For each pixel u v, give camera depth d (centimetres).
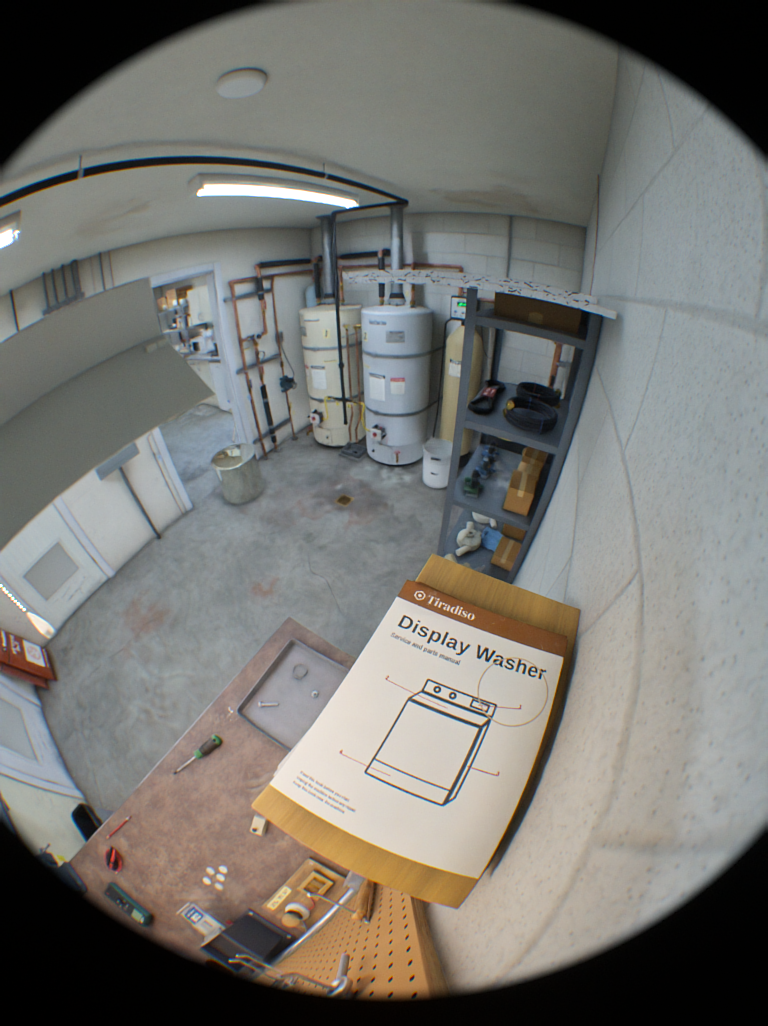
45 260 58.0
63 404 8.6
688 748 5.3
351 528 247.6
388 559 223.5
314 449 339.8
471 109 39.1
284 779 16.5
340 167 93.9
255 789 50.7
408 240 224.6
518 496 121.3
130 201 60.1
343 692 23.1
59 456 7.9
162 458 221.1
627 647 16.1
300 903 23.5
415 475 300.8
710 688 6.3
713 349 11.8
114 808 59.4
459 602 30.1
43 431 7.6
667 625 12.3
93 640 146.6
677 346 18.2
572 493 64.6
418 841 12.6
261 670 79.6
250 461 257.2
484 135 55.2
